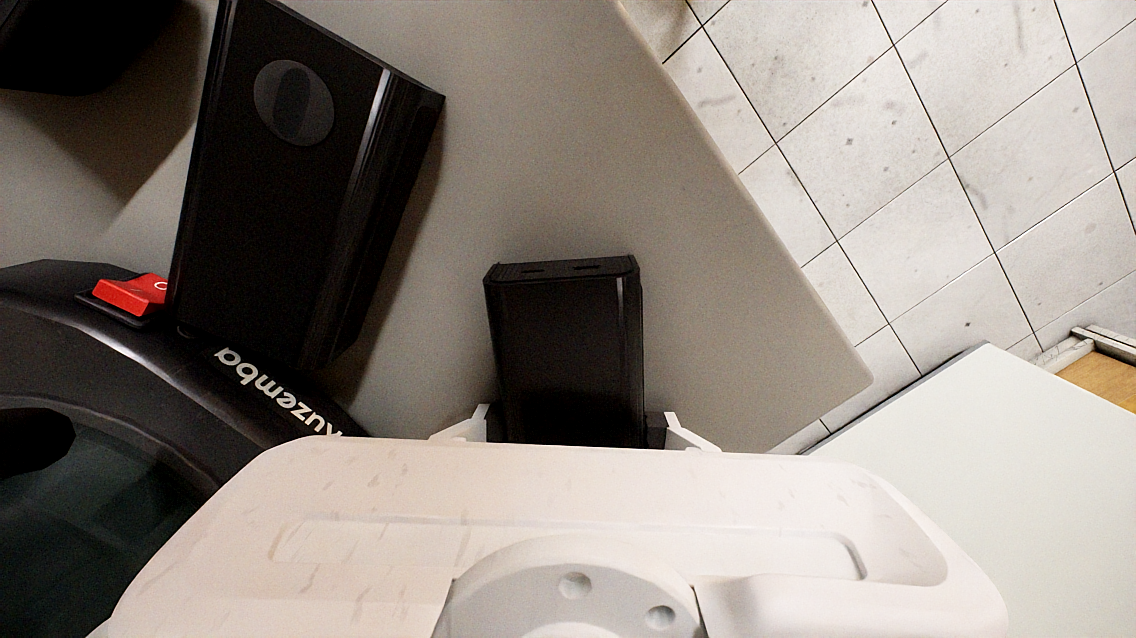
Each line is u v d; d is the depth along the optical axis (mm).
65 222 166
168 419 151
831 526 117
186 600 85
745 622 82
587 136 159
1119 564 719
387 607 86
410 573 94
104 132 154
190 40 145
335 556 101
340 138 128
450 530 111
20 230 166
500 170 163
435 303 182
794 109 979
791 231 1084
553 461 137
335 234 139
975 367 1118
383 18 144
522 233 172
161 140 156
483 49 148
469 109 155
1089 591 720
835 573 105
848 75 956
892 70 955
